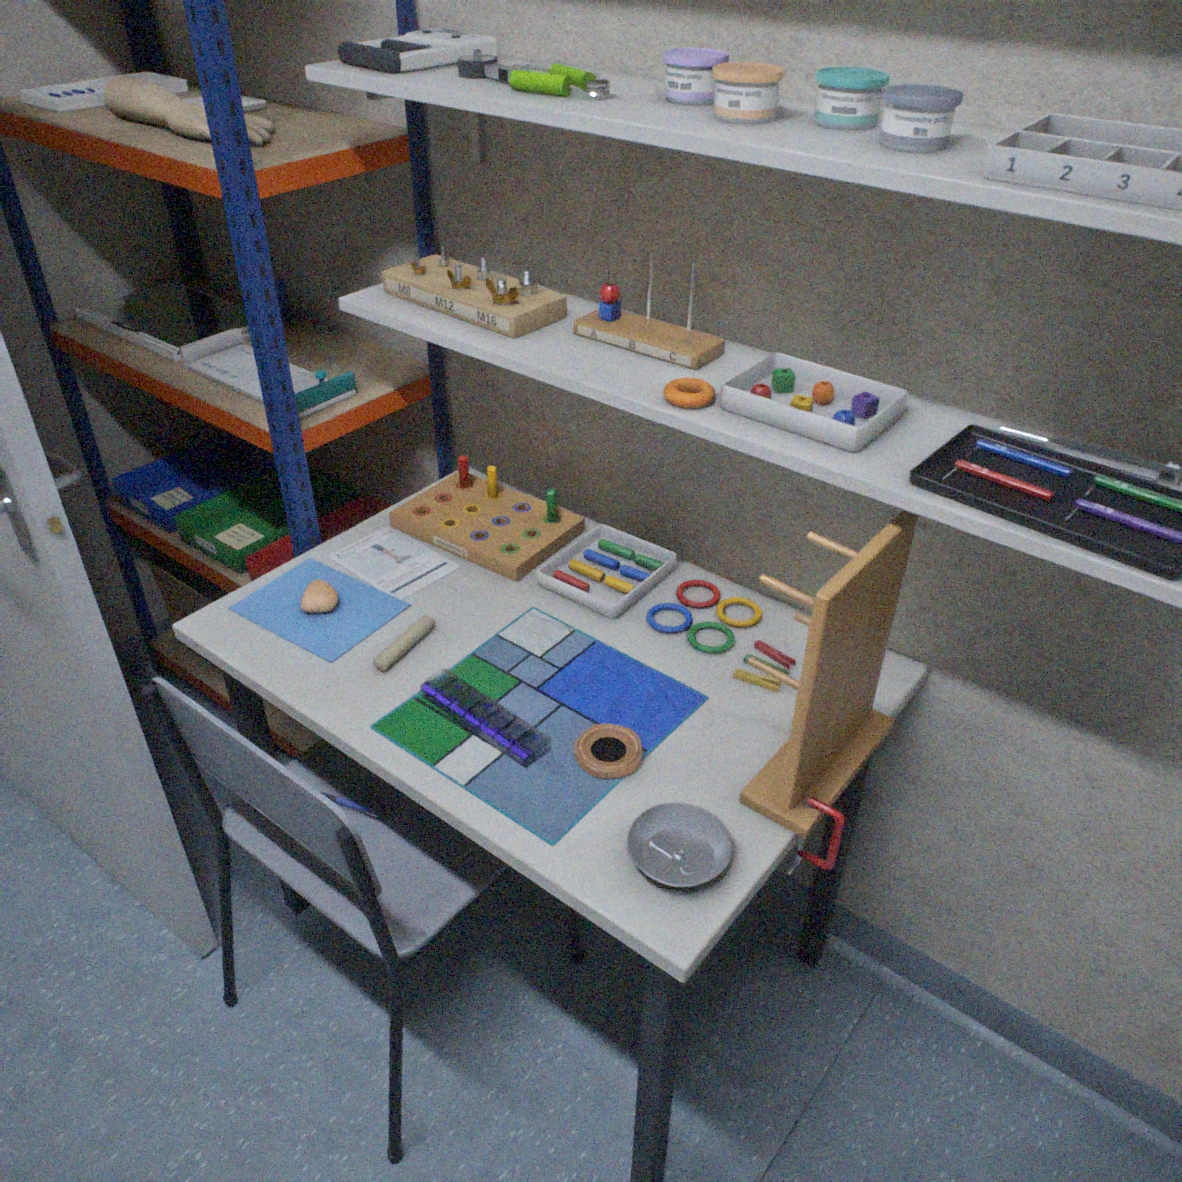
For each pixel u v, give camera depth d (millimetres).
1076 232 1152
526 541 1772
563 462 1868
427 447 2108
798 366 1376
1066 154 984
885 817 1775
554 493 1793
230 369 1894
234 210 1477
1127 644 1344
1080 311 1188
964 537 1422
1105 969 1625
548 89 1264
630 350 1475
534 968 1956
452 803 1322
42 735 1914
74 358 2214
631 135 1157
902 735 1663
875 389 1320
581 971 1952
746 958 1979
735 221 1416
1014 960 1741
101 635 1506
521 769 1371
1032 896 1649
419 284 1594
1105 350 1191
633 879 1227
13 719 2005
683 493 1717
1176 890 1474
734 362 1447
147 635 2551
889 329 1348
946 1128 1718
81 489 2343
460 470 1902
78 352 2038
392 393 1853
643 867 1225
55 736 1853
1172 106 1041
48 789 2105
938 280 1276
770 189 1361
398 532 1846
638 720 1451
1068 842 1554
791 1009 1892
